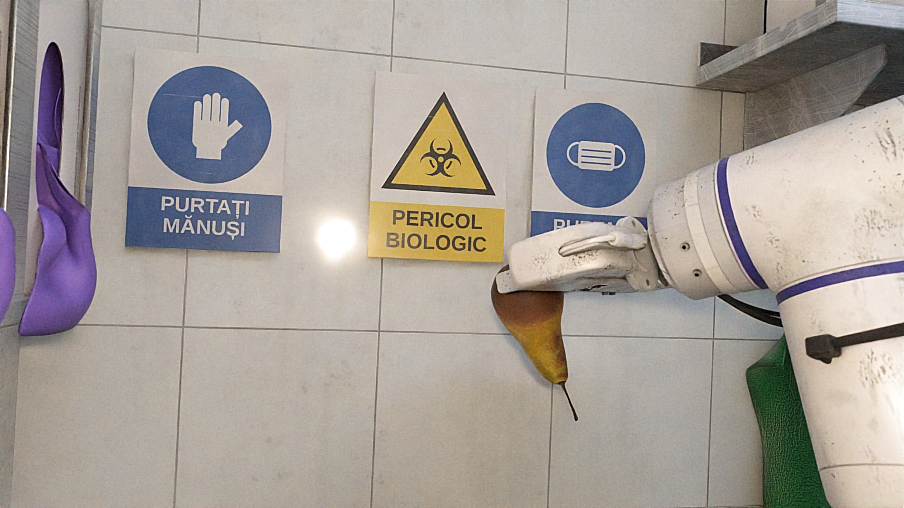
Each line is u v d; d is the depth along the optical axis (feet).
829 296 1.288
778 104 2.442
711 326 2.575
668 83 2.550
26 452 2.107
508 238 2.420
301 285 2.275
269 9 2.263
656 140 2.508
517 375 2.421
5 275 1.212
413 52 2.358
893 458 1.171
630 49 2.520
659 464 2.527
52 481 2.121
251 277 2.243
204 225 2.190
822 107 2.222
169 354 2.190
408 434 2.342
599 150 2.463
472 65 2.400
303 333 2.275
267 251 2.228
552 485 2.443
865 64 2.050
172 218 2.171
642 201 2.495
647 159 2.500
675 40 2.560
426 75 2.367
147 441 2.175
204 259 2.215
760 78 2.397
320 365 2.285
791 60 2.183
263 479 2.245
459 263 2.383
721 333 2.583
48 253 1.508
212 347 2.217
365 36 2.326
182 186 2.178
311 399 2.278
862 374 1.226
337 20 2.308
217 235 2.197
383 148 2.307
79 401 2.139
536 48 2.448
